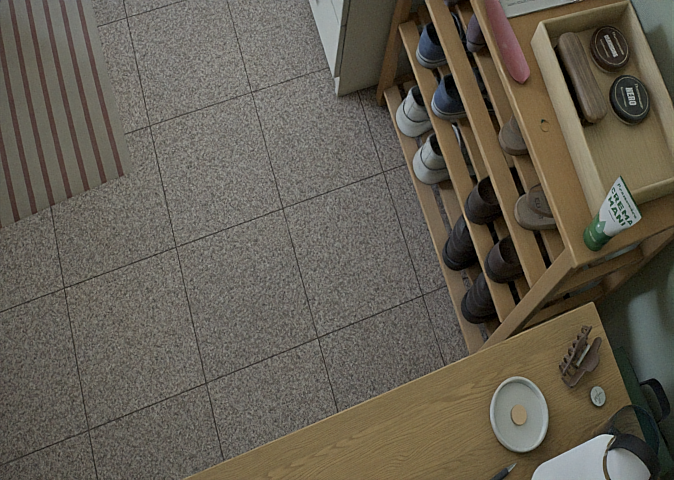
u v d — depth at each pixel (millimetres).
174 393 1765
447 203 1908
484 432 1037
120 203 1904
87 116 1968
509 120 1465
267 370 1805
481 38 1477
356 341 1851
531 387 1053
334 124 2039
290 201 1953
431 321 1887
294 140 2011
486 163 1456
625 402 1072
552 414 1055
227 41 2090
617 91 1262
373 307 1883
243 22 2116
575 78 1234
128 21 2080
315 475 996
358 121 2050
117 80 2017
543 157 1235
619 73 1300
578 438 1048
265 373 1802
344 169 1999
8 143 1921
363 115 2058
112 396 1748
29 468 1676
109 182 1919
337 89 2041
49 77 1994
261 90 2051
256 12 2131
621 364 1473
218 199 1935
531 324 1572
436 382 1053
